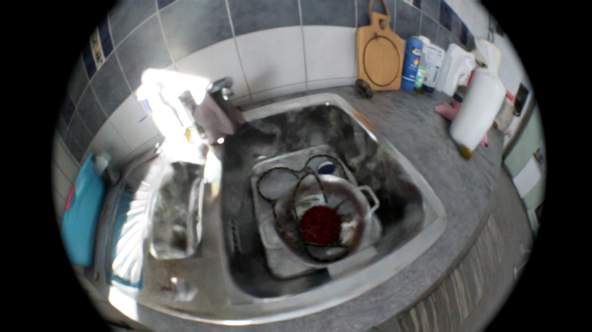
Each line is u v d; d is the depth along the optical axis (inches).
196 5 5.58
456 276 19.54
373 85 17.18
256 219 14.30
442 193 7.23
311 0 8.84
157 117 11.77
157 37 6.00
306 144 19.85
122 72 5.72
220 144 12.56
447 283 19.69
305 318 4.33
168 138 13.06
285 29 11.45
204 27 8.20
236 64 13.13
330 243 11.69
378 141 11.00
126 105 8.99
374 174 12.60
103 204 8.86
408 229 7.87
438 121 12.81
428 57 14.63
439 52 11.96
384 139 10.96
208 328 3.48
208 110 10.11
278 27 11.08
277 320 4.23
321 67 16.43
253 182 17.65
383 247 8.13
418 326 14.14
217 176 10.08
